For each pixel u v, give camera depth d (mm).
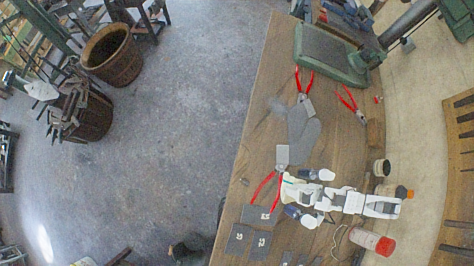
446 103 242
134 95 1367
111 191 1188
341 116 549
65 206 1058
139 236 1145
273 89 536
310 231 464
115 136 1281
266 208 459
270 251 442
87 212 1102
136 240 1133
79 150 1203
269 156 495
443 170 242
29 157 1037
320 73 573
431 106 323
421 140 366
